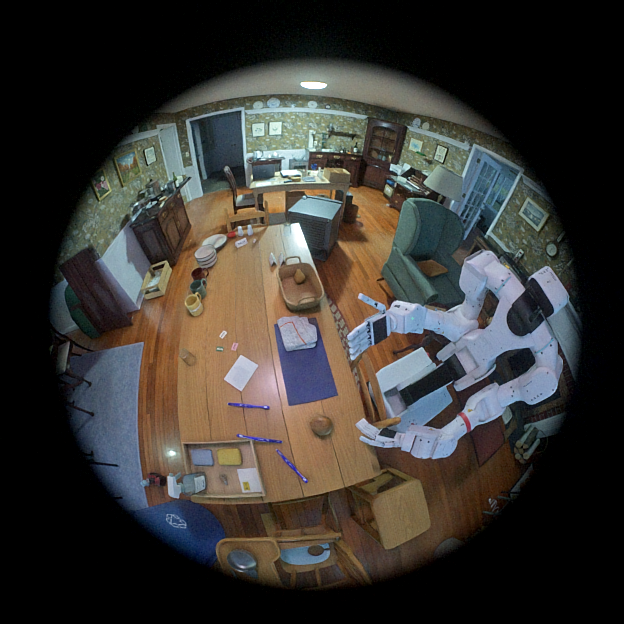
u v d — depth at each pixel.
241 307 1.059
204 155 4.018
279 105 2.311
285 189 2.252
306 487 0.617
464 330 0.657
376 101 2.021
